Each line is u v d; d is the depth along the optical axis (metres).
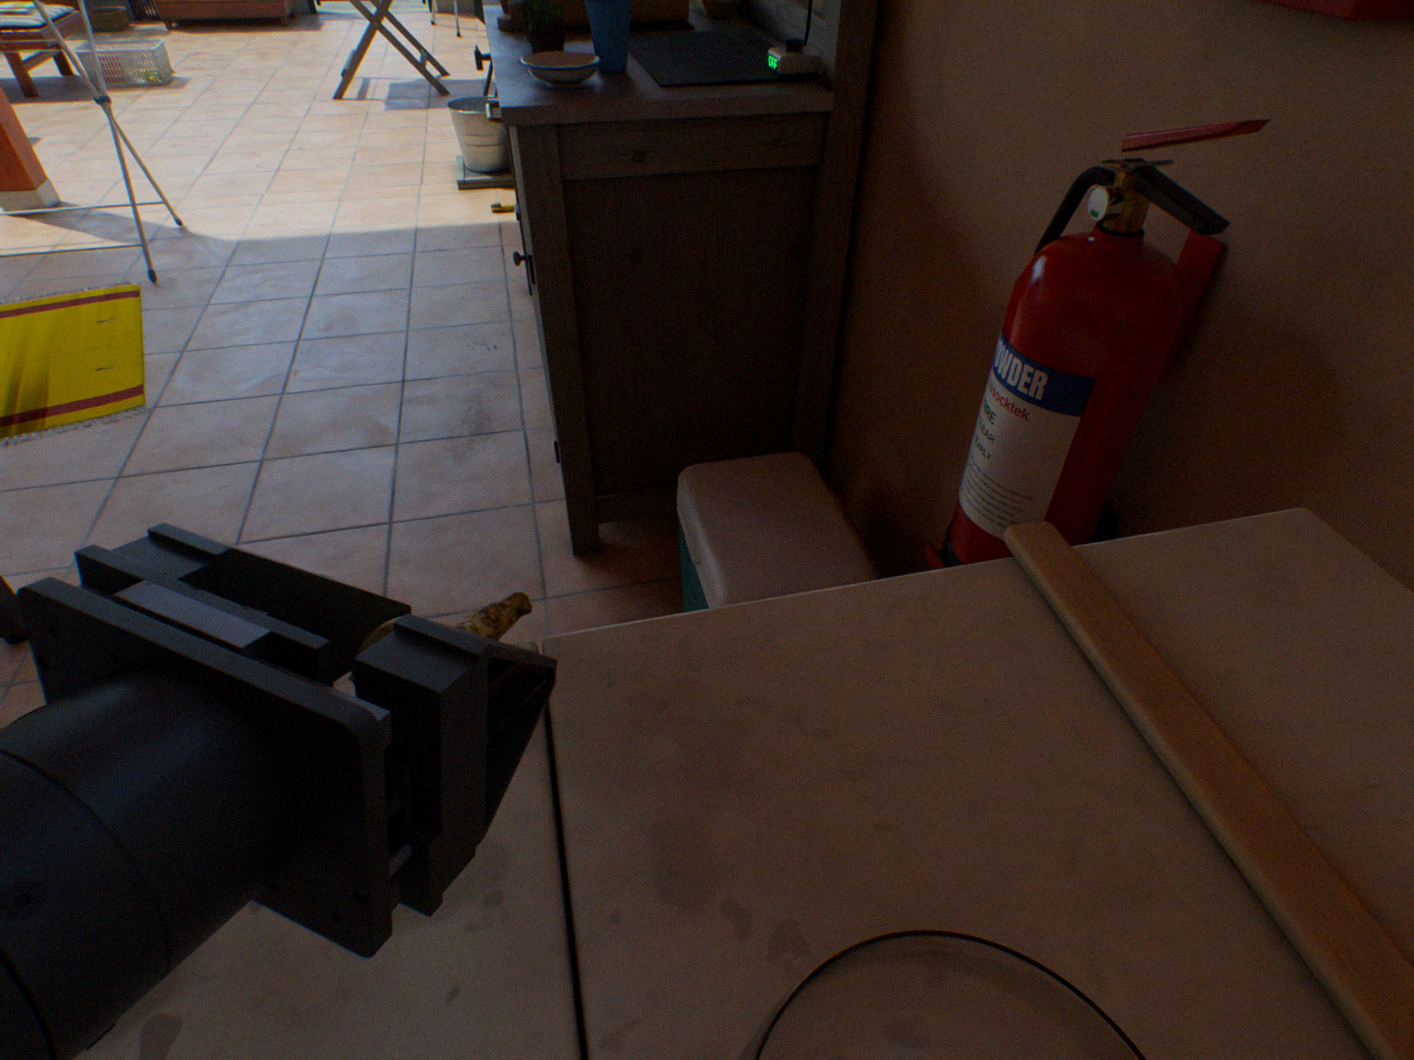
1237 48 0.671
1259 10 0.647
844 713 0.393
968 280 1.124
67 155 3.818
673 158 1.306
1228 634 0.437
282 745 0.177
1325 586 0.467
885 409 1.456
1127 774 0.370
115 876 0.150
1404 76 0.552
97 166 3.704
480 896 0.322
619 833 0.344
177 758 0.166
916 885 0.329
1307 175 0.628
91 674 0.194
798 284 1.532
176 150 3.907
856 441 1.613
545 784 0.361
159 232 3.120
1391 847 0.345
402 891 0.210
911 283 1.289
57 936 0.141
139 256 2.944
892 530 1.504
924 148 1.189
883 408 1.463
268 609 0.239
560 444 1.575
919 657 0.421
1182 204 0.616
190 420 2.140
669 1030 0.287
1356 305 0.606
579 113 1.202
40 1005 0.138
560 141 1.249
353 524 1.833
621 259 1.417
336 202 3.406
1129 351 0.691
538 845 0.339
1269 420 0.693
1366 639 0.436
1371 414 0.607
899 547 1.484
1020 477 0.795
